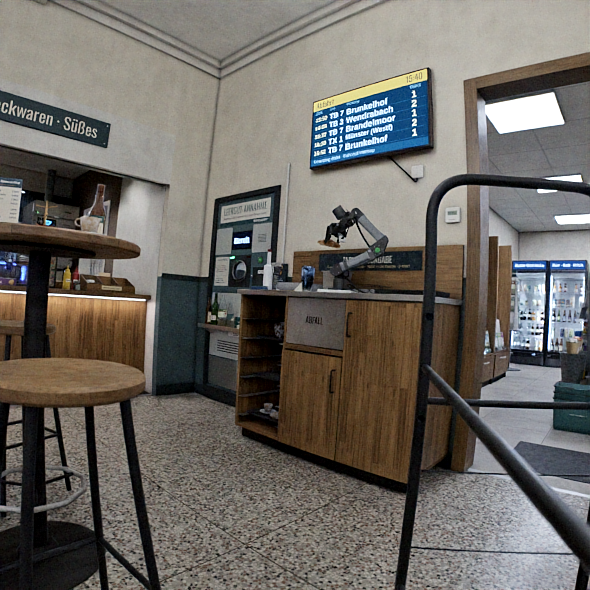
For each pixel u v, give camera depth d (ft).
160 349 12.048
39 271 3.852
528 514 5.408
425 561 4.356
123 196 14.448
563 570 3.995
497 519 5.316
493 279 17.075
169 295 12.278
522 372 20.406
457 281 7.529
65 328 10.565
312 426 7.423
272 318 9.724
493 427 10.189
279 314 9.897
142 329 12.403
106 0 9.758
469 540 4.791
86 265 17.272
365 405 6.719
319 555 4.482
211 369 12.378
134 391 2.435
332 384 7.203
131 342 12.116
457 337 7.432
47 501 4.986
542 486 0.856
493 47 7.236
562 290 24.293
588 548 0.603
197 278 13.017
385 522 5.333
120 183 14.800
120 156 10.900
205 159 13.131
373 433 6.567
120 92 10.748
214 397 12.115
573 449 8.219
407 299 6.334
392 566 4.269
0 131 8.459
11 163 16.263
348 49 9.723
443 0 7.988
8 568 2.477
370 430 6.610
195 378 12.930
